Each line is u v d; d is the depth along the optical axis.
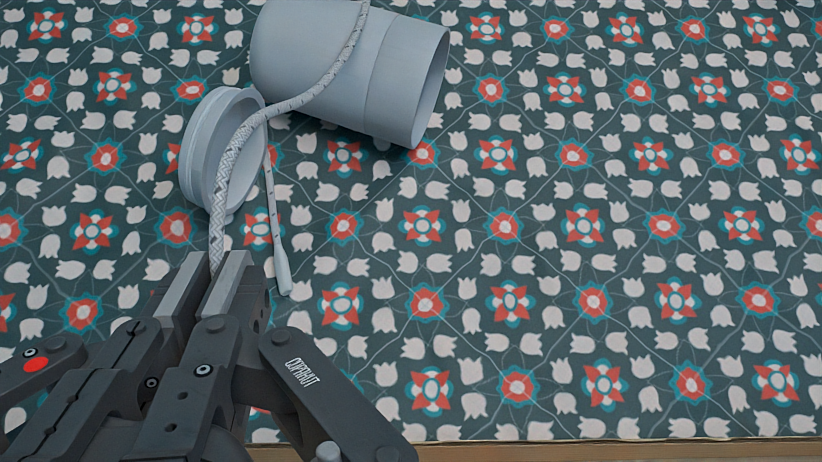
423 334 0.373
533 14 0.461
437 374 0.365
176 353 0.175
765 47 0.457
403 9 0.458
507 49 0.449
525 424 0.357
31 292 0.374
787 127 0.434
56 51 0.435
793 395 0.368
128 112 0.415
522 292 0.385
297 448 0.157
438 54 0.411
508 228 0.399
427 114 0.424
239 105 0.384
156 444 0.125
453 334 0.374
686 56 0.452
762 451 0.325
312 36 0.360
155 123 0.415
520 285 0.386
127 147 0.410
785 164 0.423
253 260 0.386
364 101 0.364
